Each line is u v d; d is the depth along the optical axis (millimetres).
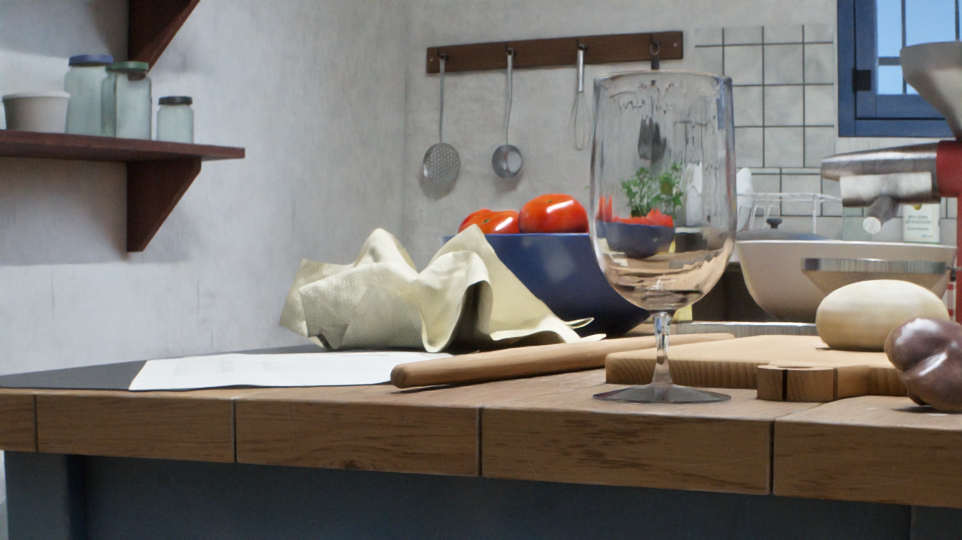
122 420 869
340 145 3715
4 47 2637
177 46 3098
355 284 1244
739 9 3577
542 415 759
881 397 837
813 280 1444
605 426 746
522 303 1317
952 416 731
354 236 3813
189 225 3207
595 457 751
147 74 3021
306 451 819
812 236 3096
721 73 3615
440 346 1261
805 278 1665
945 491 683
